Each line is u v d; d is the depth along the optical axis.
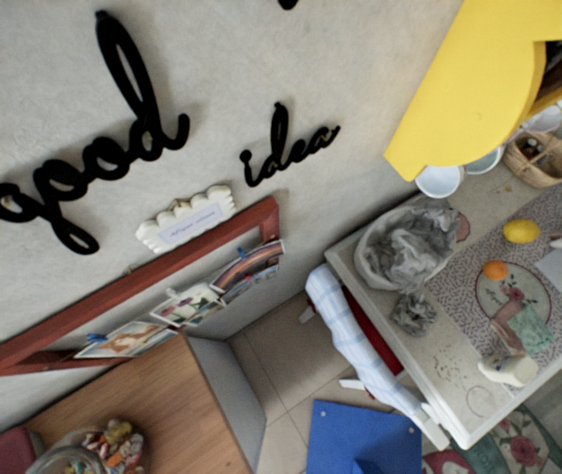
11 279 0.280
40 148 0.194
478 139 0.373
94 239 0.283
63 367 0.481
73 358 0.487
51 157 0.203
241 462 0.636
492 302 0.862
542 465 1.342
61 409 0.671
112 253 0.336
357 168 0.540
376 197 0.794
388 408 1.426
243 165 0.336
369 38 0.279
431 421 0.610
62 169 0.204
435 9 0.296
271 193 0.432
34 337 0.359
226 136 0.282
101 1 0.150
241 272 0.584
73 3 0.145
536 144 1.027
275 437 1.384
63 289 0.342
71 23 0.151
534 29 0.270
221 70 0.220
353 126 0.402
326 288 0.705
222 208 0.367
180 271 0.483
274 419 1.410
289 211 0.530
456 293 0.871
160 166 0.267
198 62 0.205
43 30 0.147
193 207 0.331
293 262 0.889
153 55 0.185
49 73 0.163
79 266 0.322
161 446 0.646
